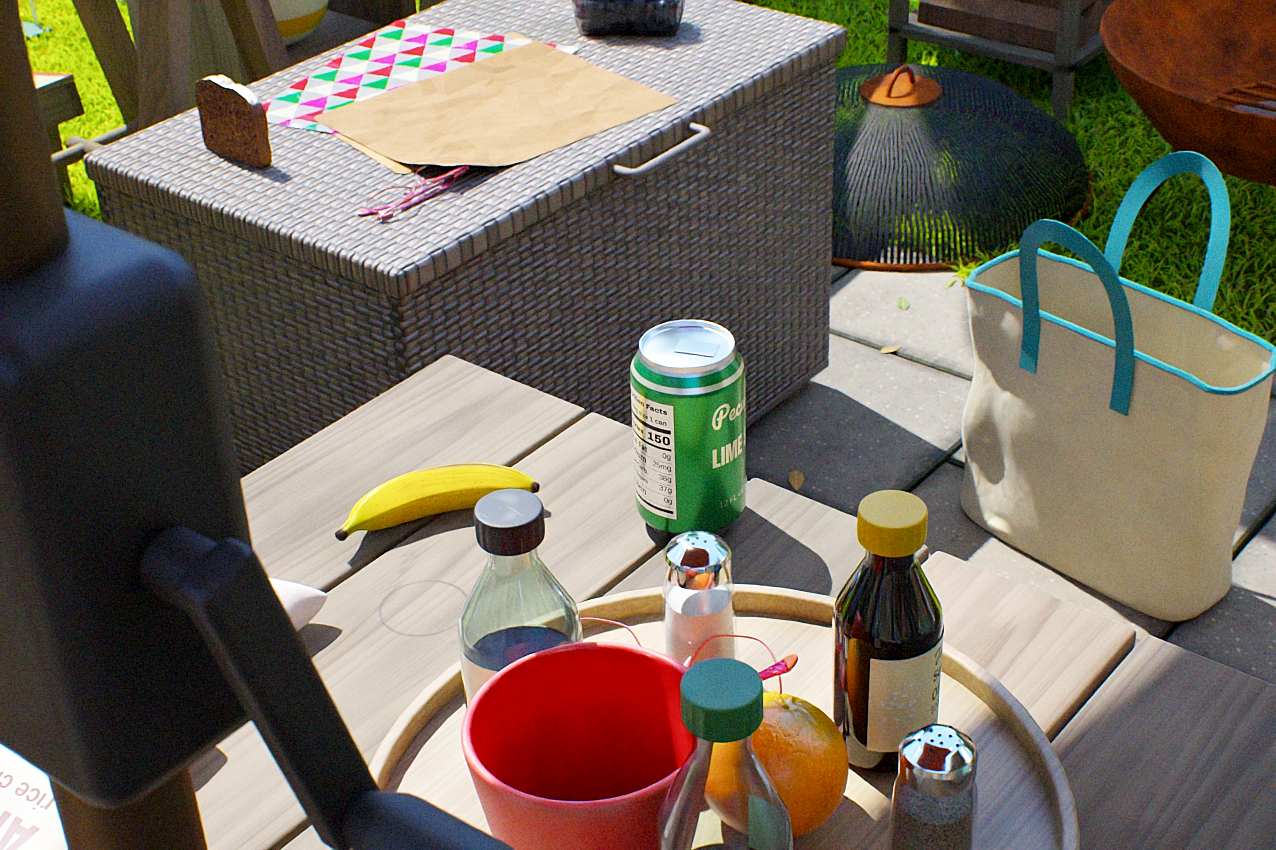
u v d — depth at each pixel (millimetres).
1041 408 2191
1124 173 3222
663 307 2266
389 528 1129
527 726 837
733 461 1078
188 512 449
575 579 1079
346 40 3515
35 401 404
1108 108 3458
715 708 685
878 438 2544
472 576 1085
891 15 3510
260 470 1187
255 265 2018
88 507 424
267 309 2041
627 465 1177
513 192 1997
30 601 432
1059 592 2246
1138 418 2088
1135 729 955
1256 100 2972
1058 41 3312
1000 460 2293
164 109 2474
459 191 2004
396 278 1856
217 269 2068
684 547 910
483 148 2089
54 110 3127
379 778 889
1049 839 856
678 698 823
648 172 2069
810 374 2614
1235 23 3026
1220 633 2170
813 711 849
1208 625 2183
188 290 430
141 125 2512
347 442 1211
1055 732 966
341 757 480
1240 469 2092
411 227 1935
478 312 1988
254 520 1141
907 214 3115
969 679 941
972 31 3458
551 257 2058
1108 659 1003
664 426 1055
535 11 2462
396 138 2118
